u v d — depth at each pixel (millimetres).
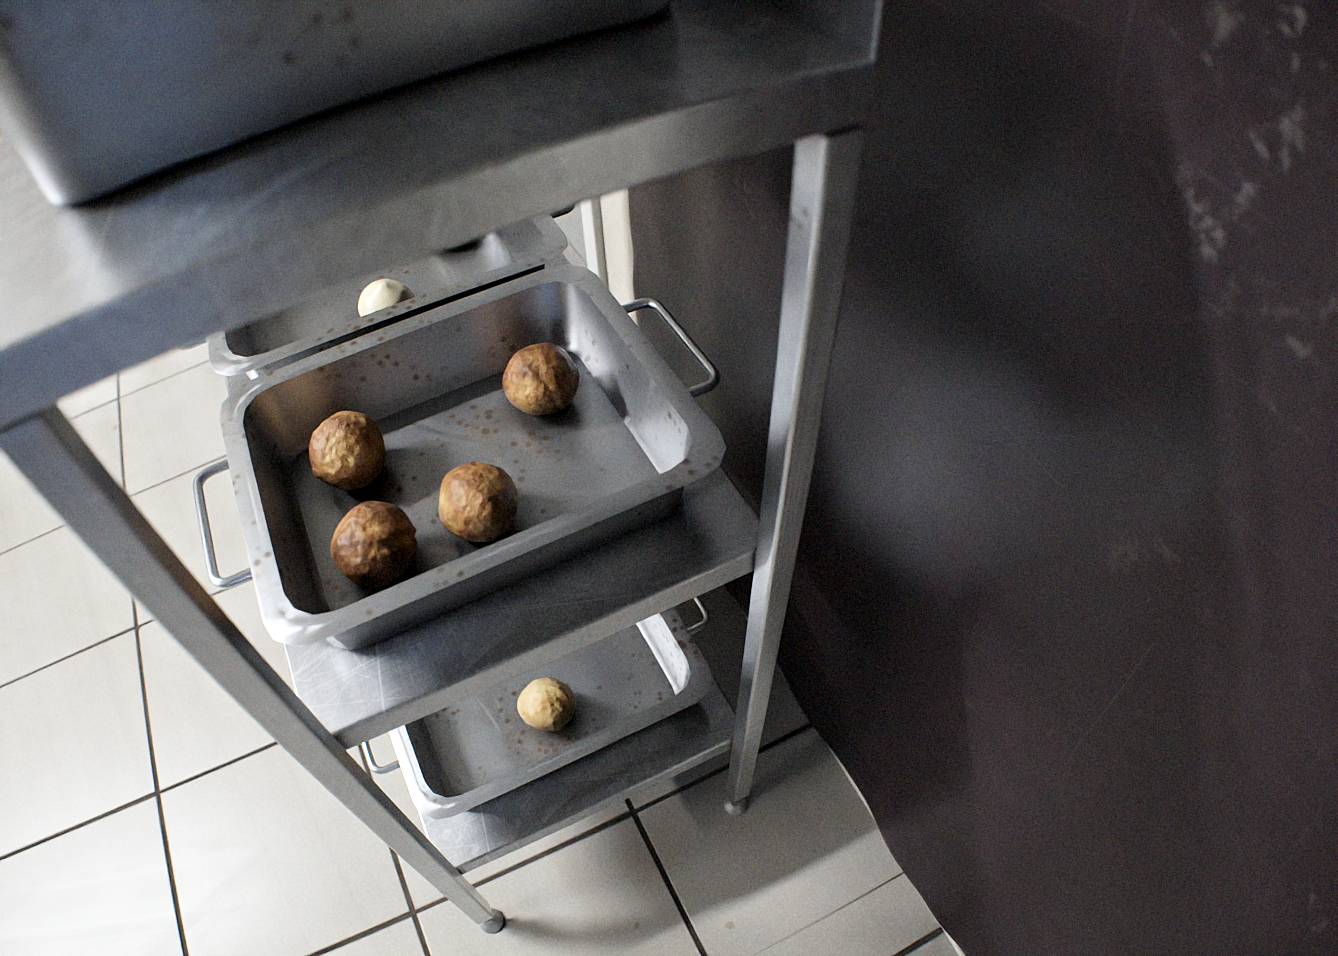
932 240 493
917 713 772
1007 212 426
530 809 836
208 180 279
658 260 936
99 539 304
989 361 494
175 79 259
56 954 955
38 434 260
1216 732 416
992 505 548
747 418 885
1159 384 375
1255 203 286
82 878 1016
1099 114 342
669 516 605
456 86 302
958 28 395
